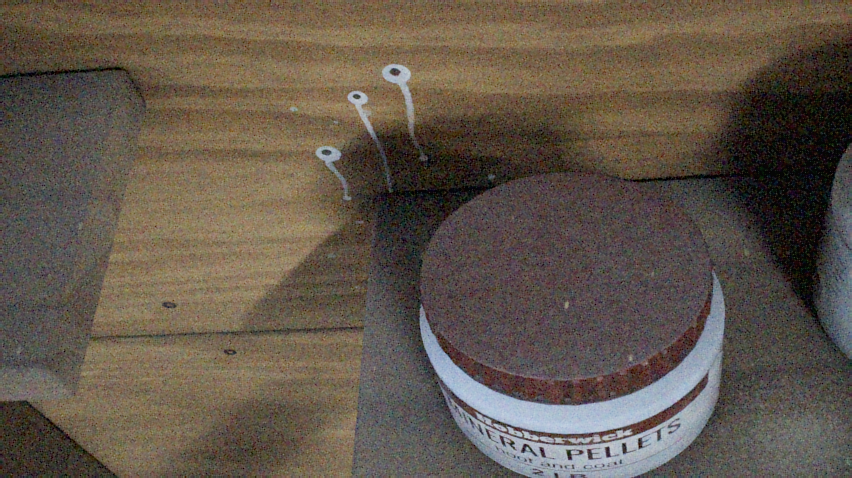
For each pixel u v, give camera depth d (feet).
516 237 1.640
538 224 1.648
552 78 1.902
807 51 1.825
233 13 1.790
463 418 1.749
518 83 1.916
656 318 1.532
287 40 1.840
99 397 3.123
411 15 1.781
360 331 2.730
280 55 1.872
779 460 1.783
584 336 1.531
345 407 3.132
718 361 1.677
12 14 1.807
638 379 1.541
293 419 3.217
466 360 1.559
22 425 3.314
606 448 1.657
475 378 1.610
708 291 1.547
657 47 1.828
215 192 2.229
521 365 1.519
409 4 1.760
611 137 2.037
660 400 1.584
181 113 2.015
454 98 1.955
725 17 1.764
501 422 1.636
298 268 2.477
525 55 1.854
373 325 2.031
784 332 1.910
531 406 1.591
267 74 1.915
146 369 2.955
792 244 2.007
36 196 1.757
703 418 1.766
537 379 1.507
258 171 2.163
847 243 1.643
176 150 2.112
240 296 2.595
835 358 1.870
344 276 2.501
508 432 1.657
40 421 3.283
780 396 1.845
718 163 2.096
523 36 1.815
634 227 1.622
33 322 1.619
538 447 1.670
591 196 1.664
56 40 1.857
